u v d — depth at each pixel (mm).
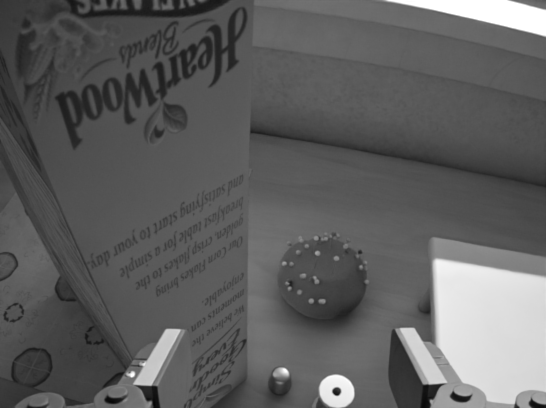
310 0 385
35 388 311
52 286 375
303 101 521
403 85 482
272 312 380
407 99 494
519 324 298
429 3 382
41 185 132
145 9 100
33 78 90
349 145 558
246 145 162
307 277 355
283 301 388
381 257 430
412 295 403
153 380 109
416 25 385
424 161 556
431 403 105
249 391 331
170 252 167
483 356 280
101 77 102
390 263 426
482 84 449
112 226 136
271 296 391
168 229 158
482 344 286
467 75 445
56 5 83
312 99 517
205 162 151
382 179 507
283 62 486
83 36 92
